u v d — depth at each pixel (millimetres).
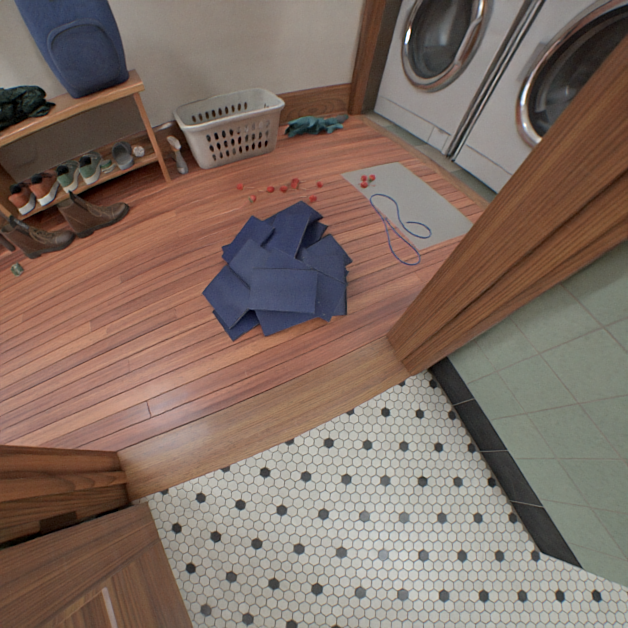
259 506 591
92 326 849
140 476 630
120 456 655
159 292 883
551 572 452
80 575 308
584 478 348
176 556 547
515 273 315
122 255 986
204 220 1028
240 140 1216
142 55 879
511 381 446
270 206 1040
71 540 328
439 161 1162
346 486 595
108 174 1040
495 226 316
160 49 885
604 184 186
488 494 545
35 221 1125
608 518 323
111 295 900
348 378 706
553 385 364
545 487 427
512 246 297
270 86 1187
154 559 491
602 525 334
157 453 654
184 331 810
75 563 312
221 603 497
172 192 1148
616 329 260
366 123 1370
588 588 427
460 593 462
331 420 668
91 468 523
